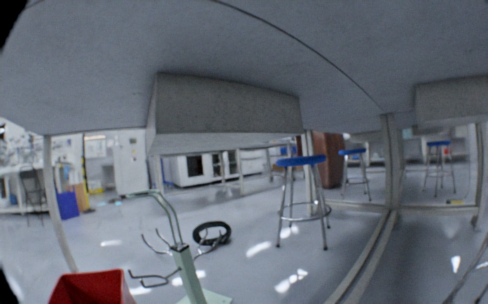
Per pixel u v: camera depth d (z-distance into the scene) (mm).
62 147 1847
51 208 314
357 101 618
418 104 450
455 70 201
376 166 3743
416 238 626
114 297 271
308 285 577
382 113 859
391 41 201
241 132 400
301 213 1506
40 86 111
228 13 167
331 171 2281
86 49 128
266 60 305
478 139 383
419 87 364
